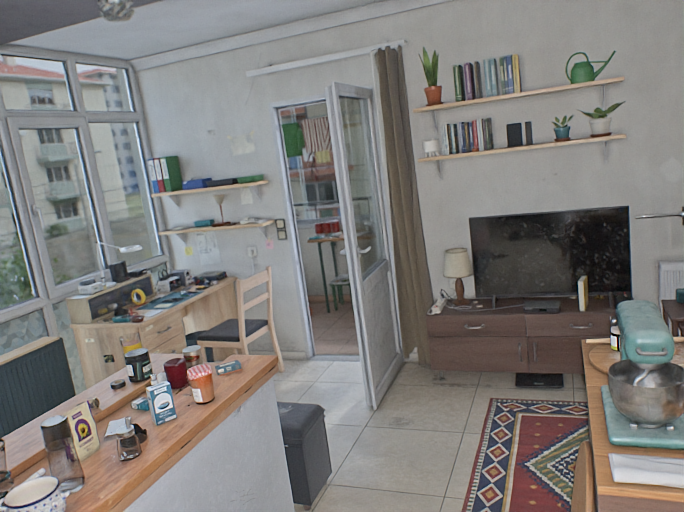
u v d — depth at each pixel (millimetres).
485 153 3602
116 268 4126
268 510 2362
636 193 3543
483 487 2693
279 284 4621
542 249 3640
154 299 4225
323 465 2816
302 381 4246
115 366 3803
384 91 3801
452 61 3757
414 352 4328
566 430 3088
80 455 1820
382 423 3449
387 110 3827
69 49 3949
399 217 3956
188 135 4613
